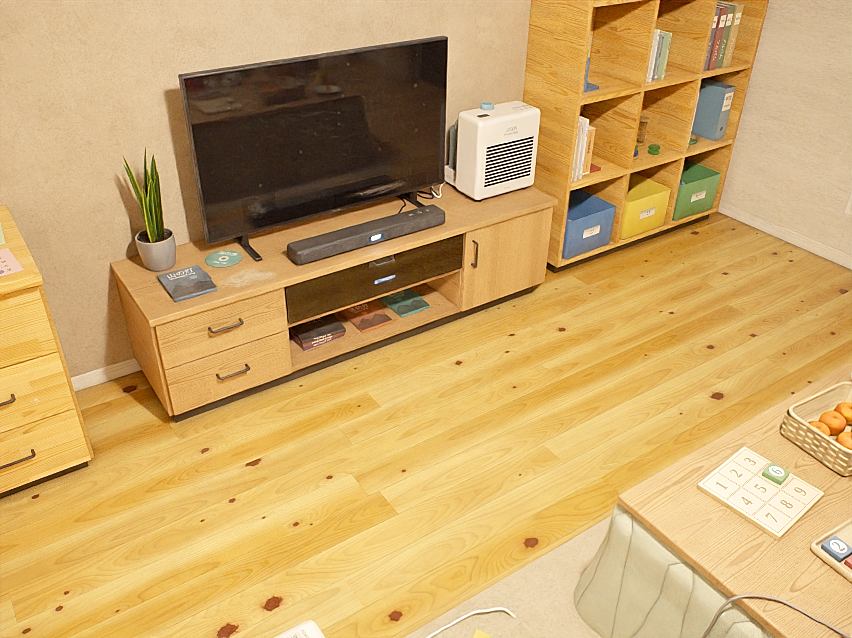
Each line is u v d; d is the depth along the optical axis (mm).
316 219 2808
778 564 1561
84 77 2215
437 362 2826
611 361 2845
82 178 2343
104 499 2234
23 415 2098
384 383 2716
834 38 3233
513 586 1990
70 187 2335
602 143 3386
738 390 2708
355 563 2052
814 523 1655
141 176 2443
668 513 1674
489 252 2923
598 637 1868
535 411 2596
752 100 3634
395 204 2927
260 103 2382
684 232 3766
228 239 2664
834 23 3215
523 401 2640
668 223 3670
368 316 2917
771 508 1672
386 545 2105
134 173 2426
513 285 3093
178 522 2165
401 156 2784
